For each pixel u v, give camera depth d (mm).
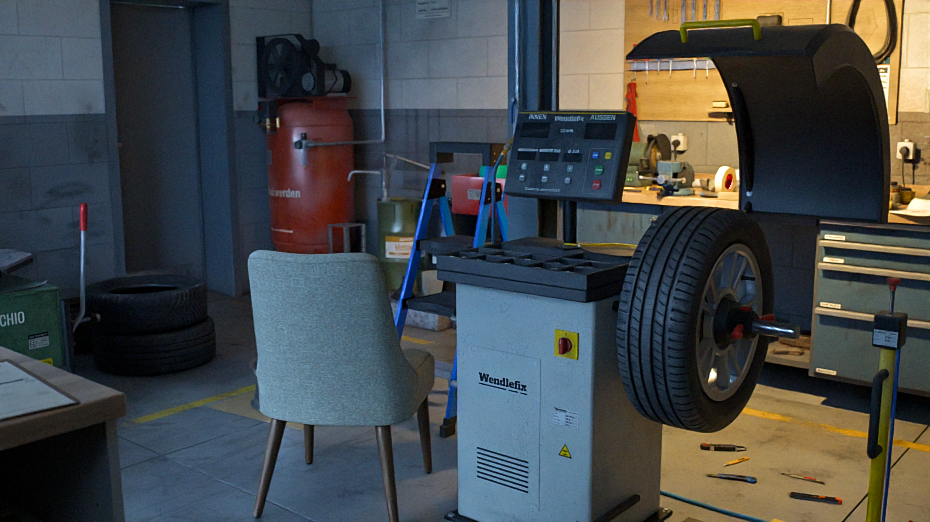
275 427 3004
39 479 1564
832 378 3989
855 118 2751
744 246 2541
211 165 6431
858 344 3879
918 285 3689
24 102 5179
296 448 3623
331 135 6155
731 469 3383
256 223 6556
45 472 1543
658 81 5023
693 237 2370
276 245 6339
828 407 4055
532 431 2748
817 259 3961
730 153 4835
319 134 6112
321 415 2913
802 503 3084
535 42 3315
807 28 2256
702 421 2437
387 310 2820
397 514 2920
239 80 6310
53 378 1431
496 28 5691
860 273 3833
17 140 5172
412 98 6217
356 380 2868
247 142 6420
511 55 3390
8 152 5140
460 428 2937
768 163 3006
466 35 5848
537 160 3008
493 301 2778
